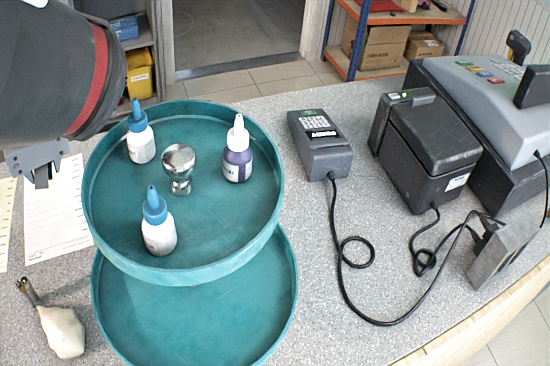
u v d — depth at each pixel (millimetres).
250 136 411
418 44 2679
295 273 477
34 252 598
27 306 535
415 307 596
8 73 137
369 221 712
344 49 2713
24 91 159
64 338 480
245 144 348
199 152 392
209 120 423
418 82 884
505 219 744
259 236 314
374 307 604
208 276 300
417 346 563
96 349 515
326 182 762
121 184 358
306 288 618
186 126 415
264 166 388
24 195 670
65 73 195
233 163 354
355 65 2457
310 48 2731
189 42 2842
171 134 405
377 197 750
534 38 2082
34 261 587
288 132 840
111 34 279
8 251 590
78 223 648
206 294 466
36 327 517
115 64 275
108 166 371
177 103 411
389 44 2528
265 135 389
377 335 574
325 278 632
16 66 145
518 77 794
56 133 228
